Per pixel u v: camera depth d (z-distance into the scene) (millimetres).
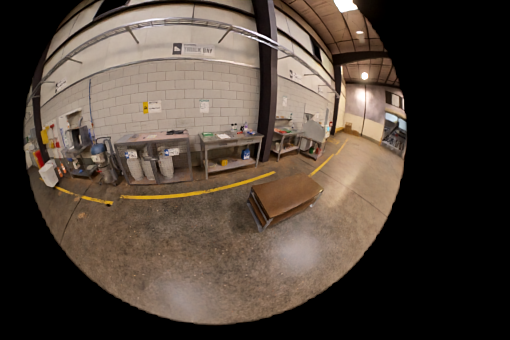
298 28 2376
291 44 2533
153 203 1460
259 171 2480
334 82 4585
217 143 2075
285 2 1652
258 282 305
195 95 2246
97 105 1504
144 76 1771
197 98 2280
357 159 1915
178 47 1784
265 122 2792
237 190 1913
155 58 1710
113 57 1316
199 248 837
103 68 1296
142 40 1446
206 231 1100
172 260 609
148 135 1914
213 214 1395
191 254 740
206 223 1231
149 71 1773
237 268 551
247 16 1850
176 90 2091
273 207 1022
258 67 2468
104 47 1080
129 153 1594
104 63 1261
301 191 1162
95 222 600
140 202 1404
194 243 903
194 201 1640
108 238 509
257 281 322
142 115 2002
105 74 1376
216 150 2796
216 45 2001
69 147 1073
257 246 814
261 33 2091
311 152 2915
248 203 1574
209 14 1626
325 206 1029
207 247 858
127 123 1924
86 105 1349
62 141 1041
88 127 1508
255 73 2497
